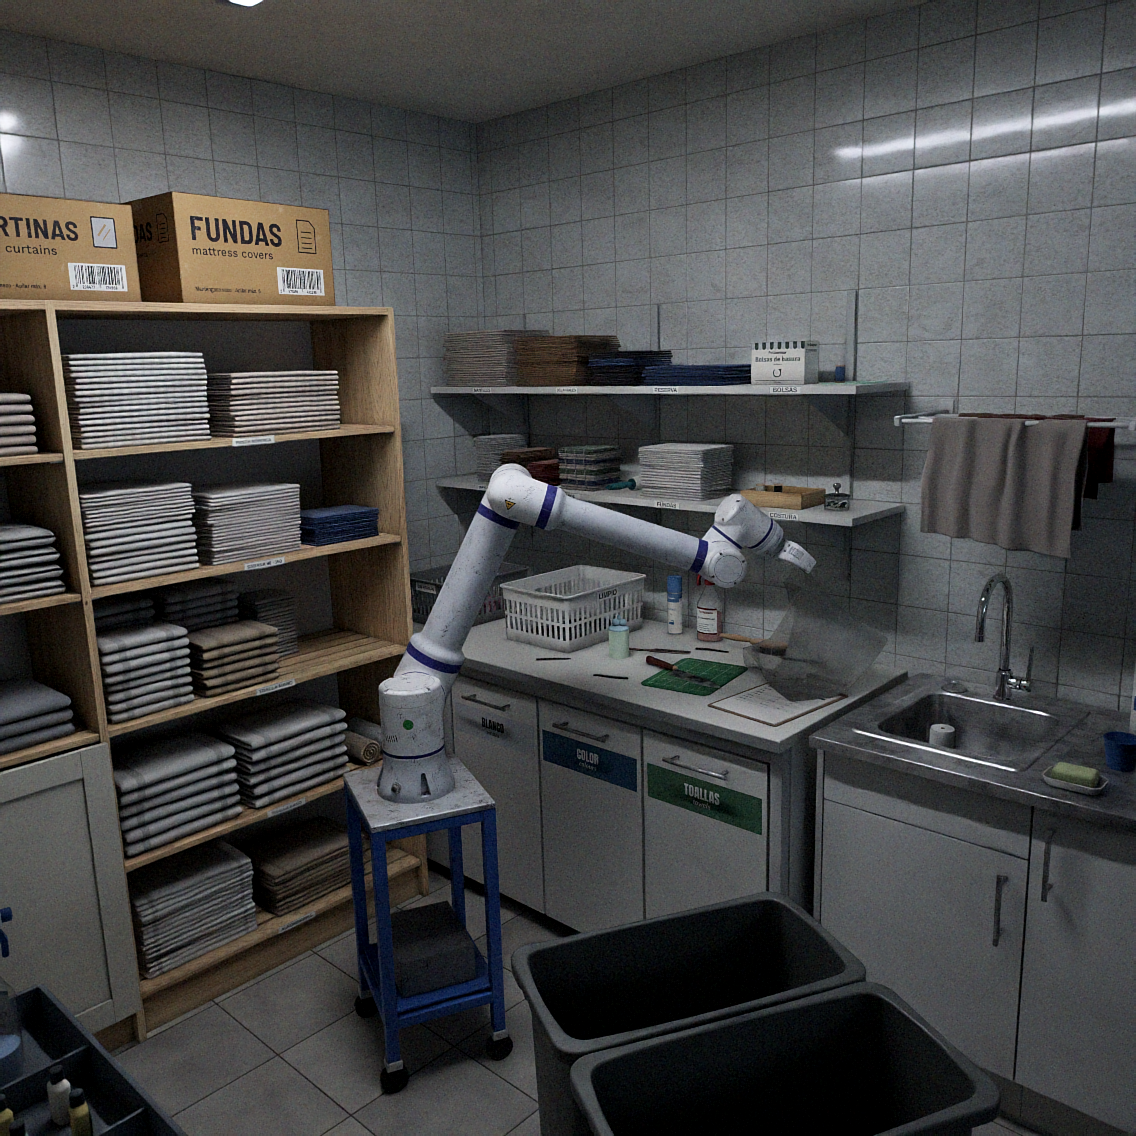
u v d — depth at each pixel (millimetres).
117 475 2950
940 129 2658
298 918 3088
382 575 3313
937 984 2391
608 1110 1368
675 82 3188
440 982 2588
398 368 3682
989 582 2512
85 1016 2602
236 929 2987
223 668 2843
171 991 2828
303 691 3508
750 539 2660
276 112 3215
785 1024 1454
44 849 2485
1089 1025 2158
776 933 1748
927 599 2899
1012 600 2618
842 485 3005
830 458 3035
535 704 3067
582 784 2983
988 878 2259
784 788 2499
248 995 2945
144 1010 2775
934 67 2643
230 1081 2592
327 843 3253
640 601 3457
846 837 2496
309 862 3153
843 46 2799
